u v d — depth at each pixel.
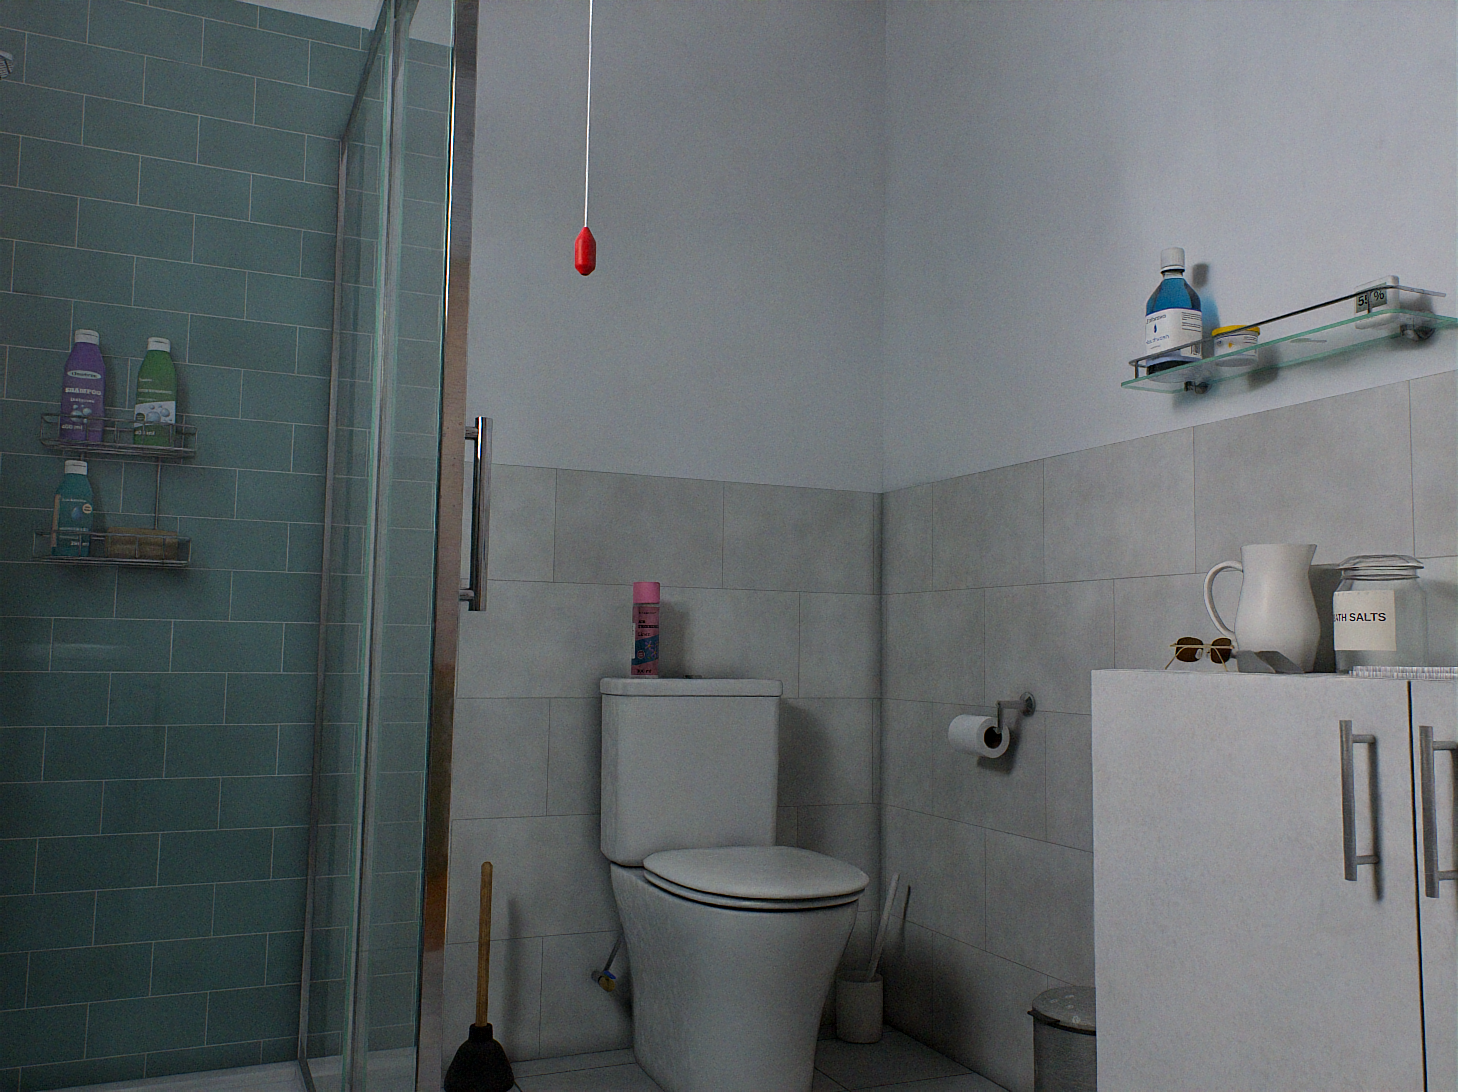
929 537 2.837
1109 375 2.318
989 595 2.614
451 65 1.474
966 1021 2.617
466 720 2.599
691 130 2.918
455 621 1.412
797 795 2.892
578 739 2.692
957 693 2.704
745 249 2.952
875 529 3.029
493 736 2.619
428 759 1.392
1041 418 2.497
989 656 2.603
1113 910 1.709
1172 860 1.614
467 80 1.465
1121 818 1.703
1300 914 1.430
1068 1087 1.956
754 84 2.995
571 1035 2.639
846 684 2.965
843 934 2.214
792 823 2.882
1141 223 2.261
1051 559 2.433
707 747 2.618
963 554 2.709
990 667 2.598
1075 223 2.431
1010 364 2.601
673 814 2.579
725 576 2.860
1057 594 2.411
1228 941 1.523
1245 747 1.513
